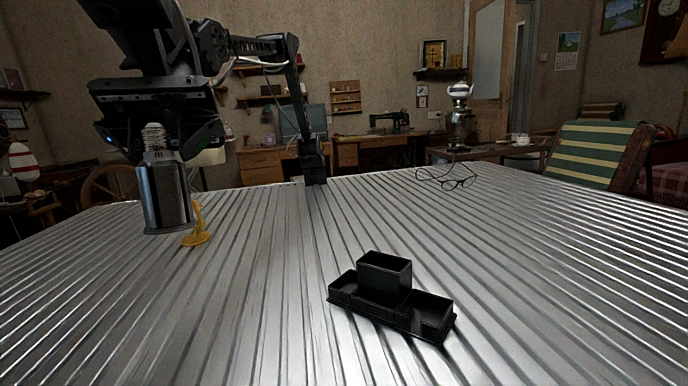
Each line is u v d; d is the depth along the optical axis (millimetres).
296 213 880
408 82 3362
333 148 3274
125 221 908
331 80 3226
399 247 596
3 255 724
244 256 614
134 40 299
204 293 494
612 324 363
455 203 822
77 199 2653
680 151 2444
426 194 924
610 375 296
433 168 1273
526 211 726
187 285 523
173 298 497
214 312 443
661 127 1403
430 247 586
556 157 1823
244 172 2767
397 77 3329
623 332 351
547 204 758
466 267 509
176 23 350
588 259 499
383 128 3456
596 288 426
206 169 3266
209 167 3265
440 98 3469
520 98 3740
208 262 603
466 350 354
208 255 632
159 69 322
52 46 2760
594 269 474
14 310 491
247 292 503
